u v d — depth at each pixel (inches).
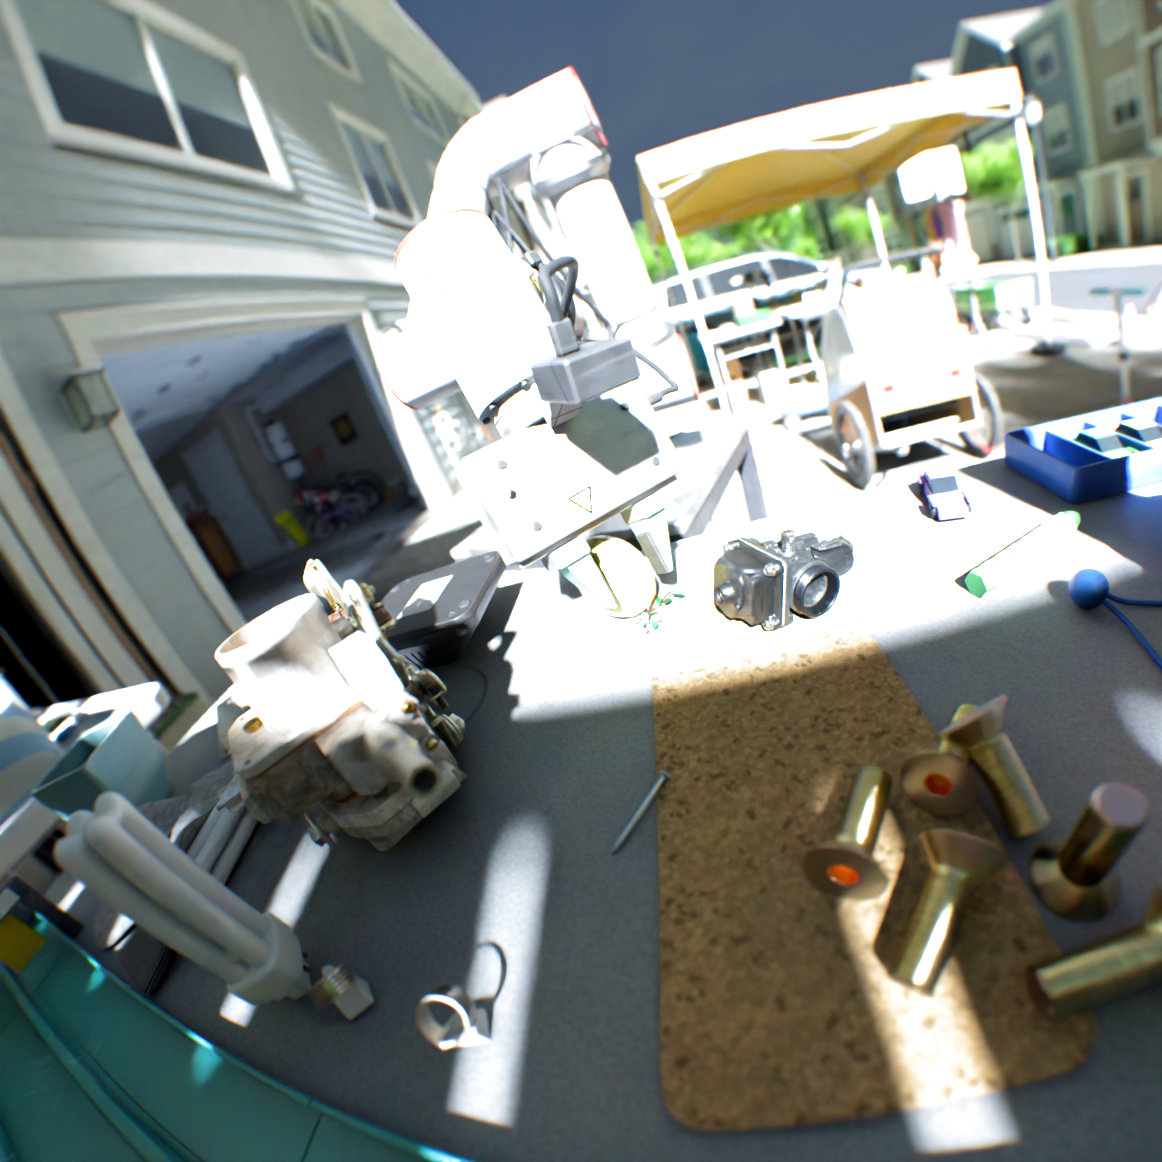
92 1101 4.26
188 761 15.47
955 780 5.25
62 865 3.84
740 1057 3.99
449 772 9.10
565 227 23.08
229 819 9.90
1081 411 67.70
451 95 299.28
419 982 6.13
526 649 14.53
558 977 5.74
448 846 8.70
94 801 10.57
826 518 14.73
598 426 12.14
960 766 5.16
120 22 63.79
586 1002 5.29
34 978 6.81
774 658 10.09
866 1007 3.93
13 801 16.49
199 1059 5.01
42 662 51.31
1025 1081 2.54
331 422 260.79
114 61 64.27
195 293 89.45
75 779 10.07
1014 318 138.57
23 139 47.55
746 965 4.99
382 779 7.71
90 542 62.19
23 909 8.63
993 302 137.83
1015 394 86.54
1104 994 2.54
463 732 11.94
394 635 14.32
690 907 6.04
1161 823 3.72
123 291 71.16
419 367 16.02
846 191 174.87
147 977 6.50
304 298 126.93
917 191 160.47
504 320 10.74
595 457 12.06
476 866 8.07
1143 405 10.49
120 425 70.04
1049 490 10.78
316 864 9.11
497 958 6.27
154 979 6.48
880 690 8.08
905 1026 3.55
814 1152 2.89
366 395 250.52
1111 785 3.38
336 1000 5.68
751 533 15.77
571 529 11.73
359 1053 5.12
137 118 102.37
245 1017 5.85
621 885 6.87
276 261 116.61
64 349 59.50
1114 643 6.21
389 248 184.49
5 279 47.89
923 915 4.13
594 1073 4.37
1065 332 111.34
